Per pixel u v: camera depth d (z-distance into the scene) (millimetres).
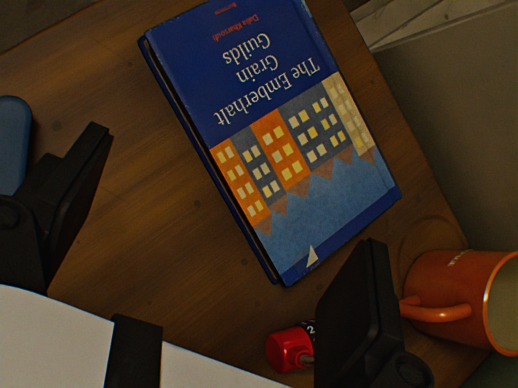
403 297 497
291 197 431
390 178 473
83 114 388
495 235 537
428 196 519
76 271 383
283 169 429
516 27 396
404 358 136
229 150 410
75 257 383
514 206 497
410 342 505
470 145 499
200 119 401
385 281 152
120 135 399
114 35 399
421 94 511
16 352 85
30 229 118
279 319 448
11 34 1183
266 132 424
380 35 1059
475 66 446
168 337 409
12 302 93
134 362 92
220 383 98
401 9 1084
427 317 420
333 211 447
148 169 407
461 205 552
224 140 409
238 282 435
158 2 414
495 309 493
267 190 422
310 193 438
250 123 418
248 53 420
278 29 431
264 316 443
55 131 380
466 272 443
